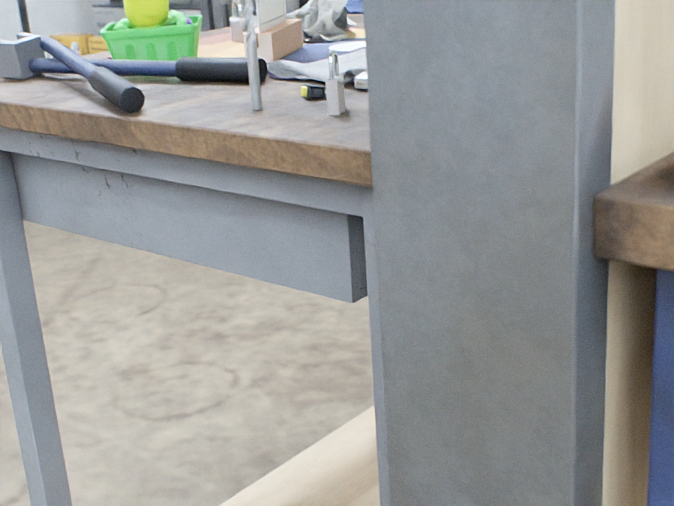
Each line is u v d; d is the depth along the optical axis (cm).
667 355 67.4
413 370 75.2
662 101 70.4
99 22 391.5
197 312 288.8
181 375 251.3
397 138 69.7
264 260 100.6
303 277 97.7
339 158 80.8
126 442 221.8
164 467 211.0
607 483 74.5
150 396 241.7
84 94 110.0
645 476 80.1
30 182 123.4
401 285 73.4
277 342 265.9
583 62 60.0
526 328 67.5
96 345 271.8
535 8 60.2
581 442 69.1
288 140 83.9
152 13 118.3
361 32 140.3
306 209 94.8
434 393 74.5
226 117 93.6
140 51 121.3
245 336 270.9
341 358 254.4
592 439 70.4
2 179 123.8
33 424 133.4
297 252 97.2
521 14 60.9
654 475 70.8
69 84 116.8
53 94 111.3
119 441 222.5
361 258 94.4
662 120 70.9
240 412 231.3
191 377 249.8
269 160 85.9
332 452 173.2
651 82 68.5
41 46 122.6
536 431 69.5
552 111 61.5
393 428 78.3
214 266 105.8
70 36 371.5
